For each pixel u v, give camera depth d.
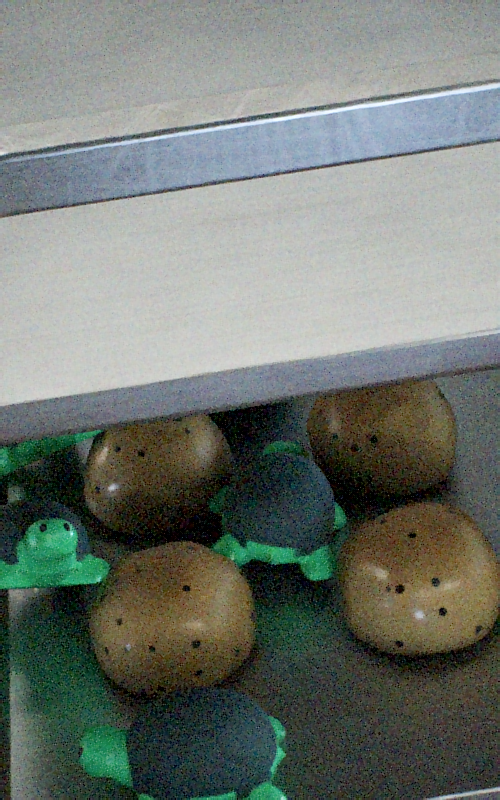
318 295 0.908
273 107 0.773
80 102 1.084
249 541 1.108
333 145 0.777
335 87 0.780
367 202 0.967
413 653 1.064
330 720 1.043
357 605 1.069
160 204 0.988
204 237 0.959
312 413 1.196
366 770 1.012
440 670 1.063
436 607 1.051
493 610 1.068
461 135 0.780
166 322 0.904
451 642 1.059
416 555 1.060
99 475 1.169
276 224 0.961
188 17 1.152
